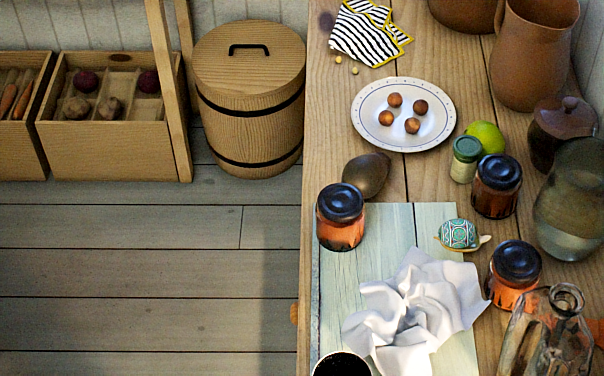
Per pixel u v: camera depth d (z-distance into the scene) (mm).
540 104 1258
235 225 2193
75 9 2259
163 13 1894
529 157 1318
